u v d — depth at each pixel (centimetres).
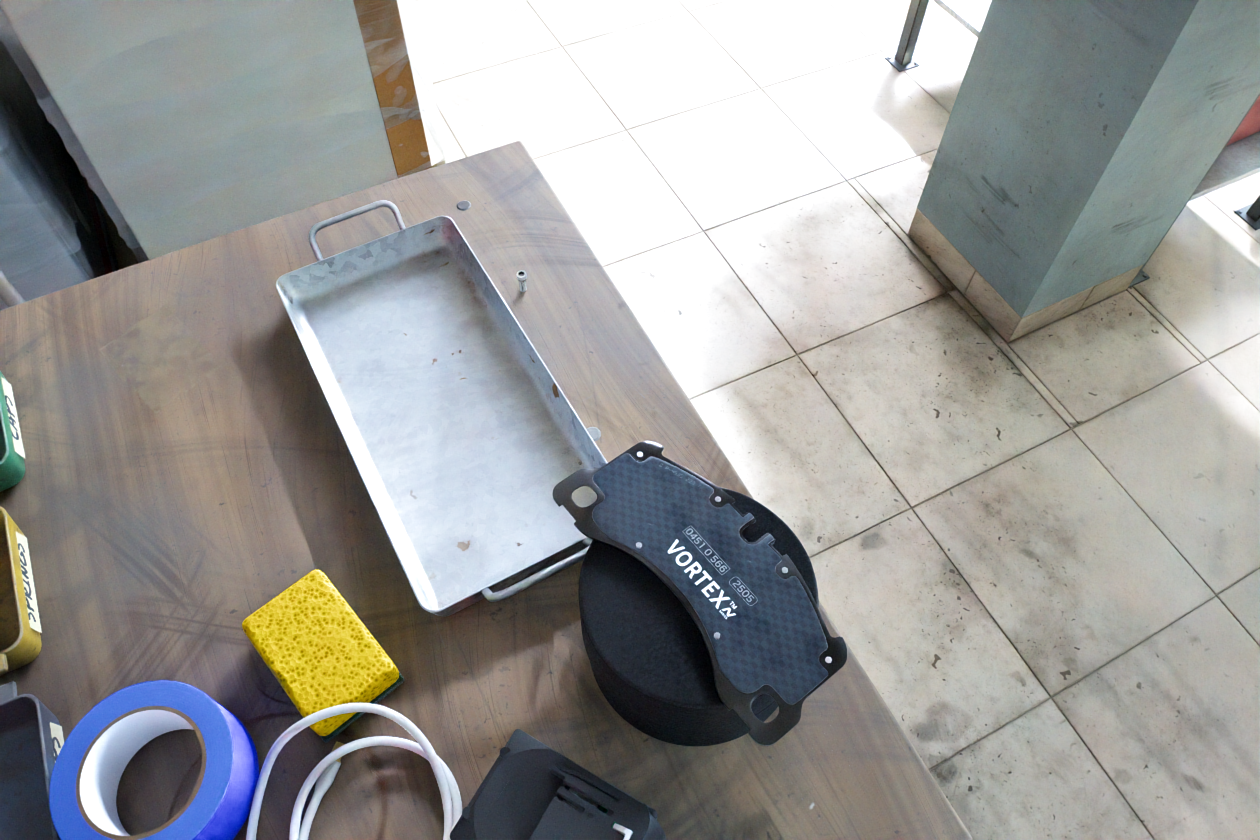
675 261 201.1
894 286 197.7
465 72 239.4
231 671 62.2
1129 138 144.4
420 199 88.8
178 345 78.3
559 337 79.1
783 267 200.5
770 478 170.2
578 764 54.9
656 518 57.2
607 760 59.2
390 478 70.7
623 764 59.1
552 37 248.6
